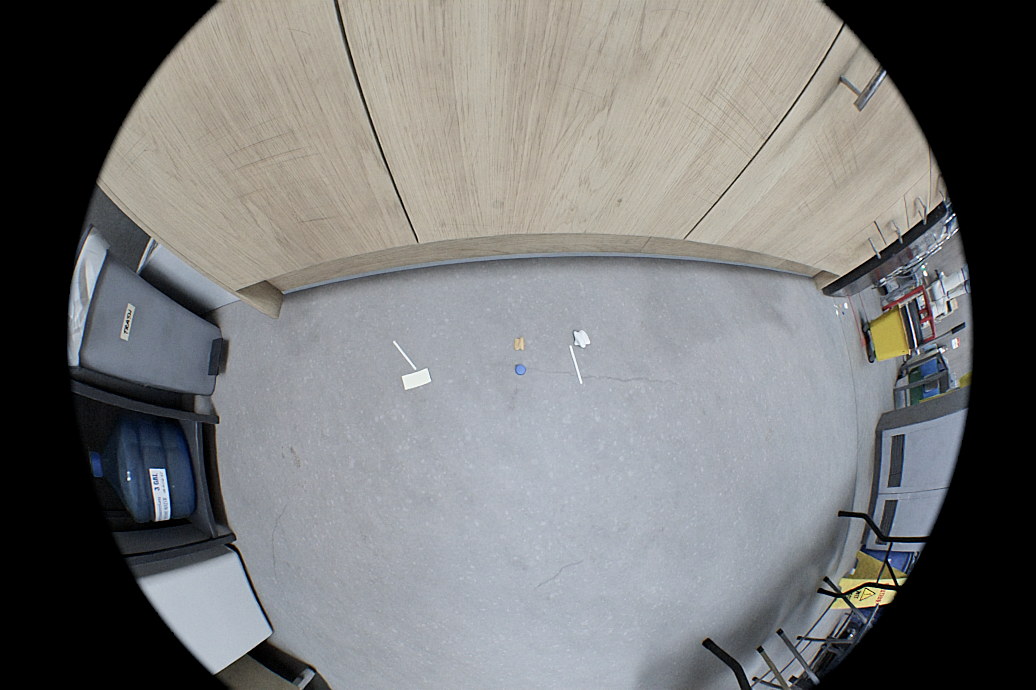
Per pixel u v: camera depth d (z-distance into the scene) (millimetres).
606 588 325
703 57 86
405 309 457
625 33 86
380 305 456
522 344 442
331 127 133
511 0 66
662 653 243
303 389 396
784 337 510
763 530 347
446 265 489
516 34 95
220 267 218
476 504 369
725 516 368
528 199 276
